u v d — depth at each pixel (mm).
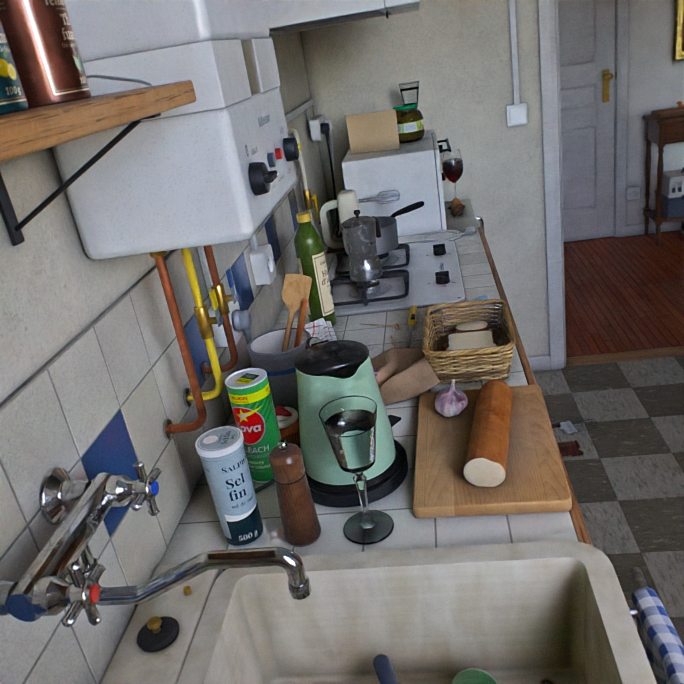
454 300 1700
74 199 817
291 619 928
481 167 2814
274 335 1313
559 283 2978
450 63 2658
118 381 900
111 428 869
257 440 1077
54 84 579
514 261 2969
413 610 901
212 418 1235
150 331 1014
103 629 802
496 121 2733
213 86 748
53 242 795
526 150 2769
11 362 696
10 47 561
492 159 2796
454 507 954
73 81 591
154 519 963
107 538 833
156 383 1018
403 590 889
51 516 714
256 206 847
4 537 647
